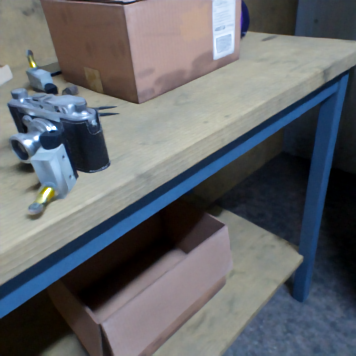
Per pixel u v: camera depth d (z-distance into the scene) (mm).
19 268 338
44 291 1100
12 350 948
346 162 1865
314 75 649
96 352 778
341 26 1593
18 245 328
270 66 702
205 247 886
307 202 1019
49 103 403
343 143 1830
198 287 907
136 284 1084
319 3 1619
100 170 417
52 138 358
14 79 768
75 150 407
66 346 942
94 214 381
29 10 847
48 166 351
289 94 606
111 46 567
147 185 426
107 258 1083
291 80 624
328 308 1217
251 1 1420
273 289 1034
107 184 393
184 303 883
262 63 723
